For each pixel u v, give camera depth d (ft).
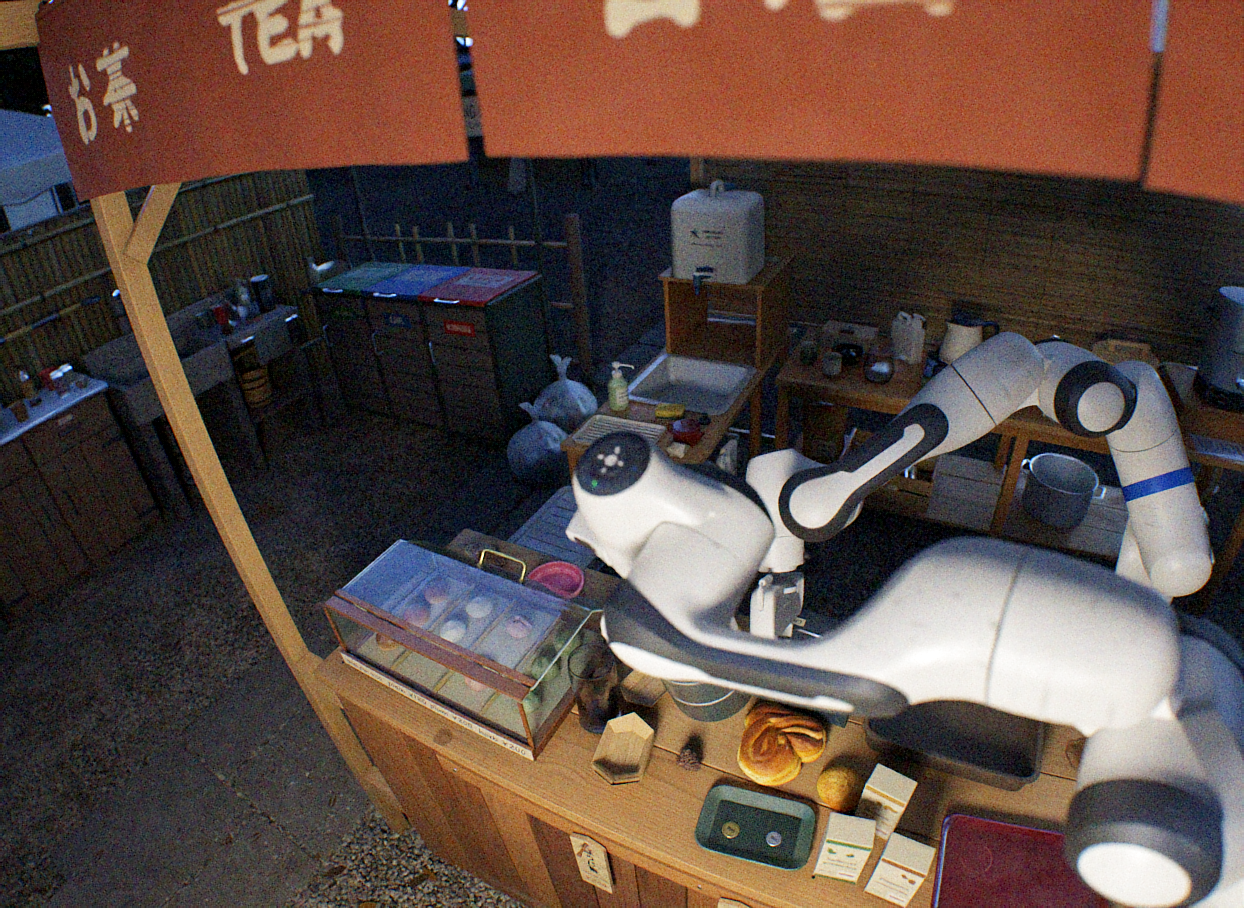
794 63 0.973
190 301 11.394
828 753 3.213
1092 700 1.049
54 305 9.064
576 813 3.049
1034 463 7.812
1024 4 0.757
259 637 7.920
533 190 10.345
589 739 3.437
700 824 2.898
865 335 8.249
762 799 2.990
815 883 2.612
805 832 2.816
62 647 7.684
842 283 8.648
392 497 10.588
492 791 3.471
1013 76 0.815
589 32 1.131
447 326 10.566
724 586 1.711
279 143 1.676
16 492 7.691
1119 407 2.378
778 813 2.939
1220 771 0.921
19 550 7.801
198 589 8.774
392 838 5.588
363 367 12.235
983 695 1.223
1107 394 2.369
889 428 2.744
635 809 3.048
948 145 0.922
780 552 3.160
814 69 0.964
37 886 4.719
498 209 30.677
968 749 3.084
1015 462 6.931
